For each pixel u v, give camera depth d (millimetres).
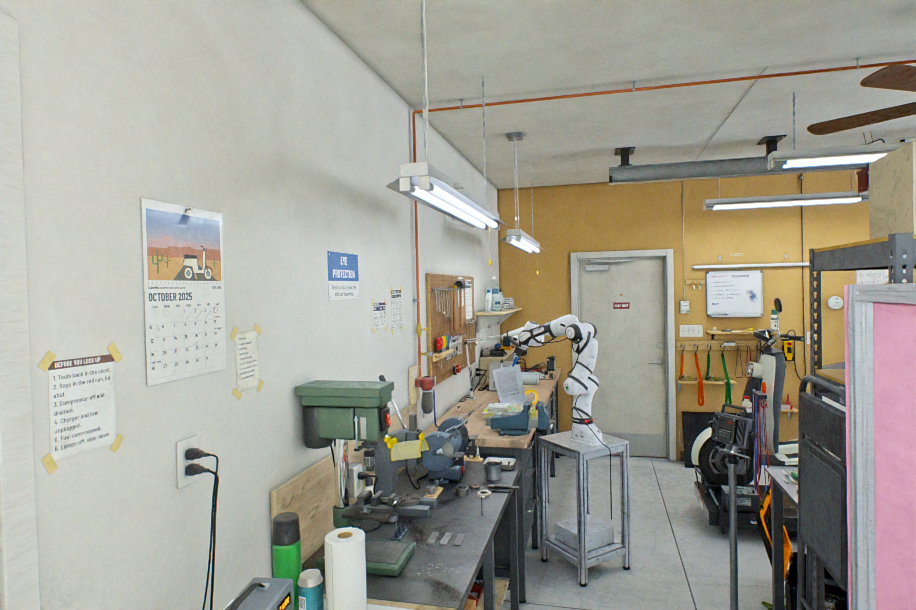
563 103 3157
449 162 3961
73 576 1100
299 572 1532
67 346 1096
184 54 1423
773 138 3994
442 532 2118
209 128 1510
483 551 1964
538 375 4794
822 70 2640
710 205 4664
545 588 3200
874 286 1287
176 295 1376
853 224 5066
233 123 1610
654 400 5552
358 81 2465
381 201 2702
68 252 1102
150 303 1296
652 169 4245
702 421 5340
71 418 1101
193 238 1437
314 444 1896
